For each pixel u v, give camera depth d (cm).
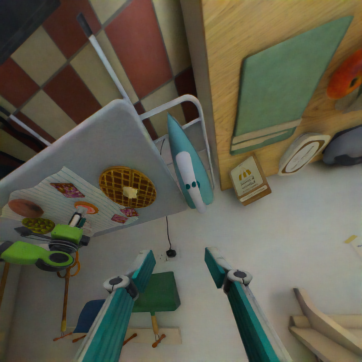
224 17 21.5
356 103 32.1
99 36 49.4
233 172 49.9
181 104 70.3
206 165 69.7
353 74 26.1
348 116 37.2
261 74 27.3
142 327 61.8
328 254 44.9
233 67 26.6
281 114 34.7
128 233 79.1
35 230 50.3
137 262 10.8
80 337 65.7
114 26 47.8
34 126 72.9
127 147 30.2
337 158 42.2
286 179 54.4
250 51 25.0
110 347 5.6
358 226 43.7
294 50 24.8
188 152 30.4
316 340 33.1
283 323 45.2
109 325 5.8
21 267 115.2
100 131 26.7
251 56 25.2
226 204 61.3
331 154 43.3
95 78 58.9
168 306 56.0
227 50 24.6
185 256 63.0
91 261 85.4
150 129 79.7
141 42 51.4
